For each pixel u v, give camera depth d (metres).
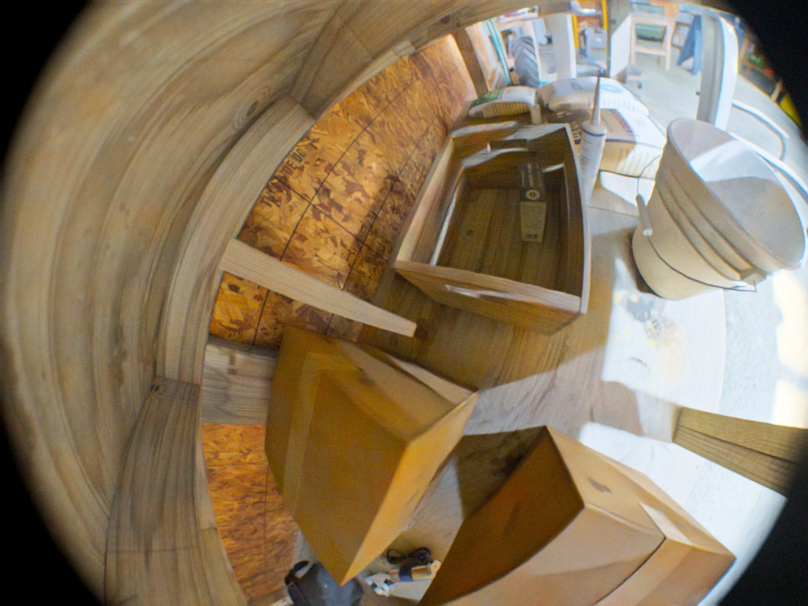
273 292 0.347
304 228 0.374
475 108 0.575
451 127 0.740
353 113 0.358
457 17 0.162
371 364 0.275
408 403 0.171
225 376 0.227
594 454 0.133
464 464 0.284
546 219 0.343
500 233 0.408
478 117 0.642
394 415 0.135
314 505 0.116
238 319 0.285
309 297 0.231
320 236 0.414
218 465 0.207
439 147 0.702
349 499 0.101
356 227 0.493
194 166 0.082
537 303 0.172
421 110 0.546
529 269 0.343
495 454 0.261
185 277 0.138
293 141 0.217
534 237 0.338
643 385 0.132
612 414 0.157
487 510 0.181
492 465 0.253
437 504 0.265
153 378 0.085
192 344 0.154
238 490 0.236
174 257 0.119
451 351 0.399
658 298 0.145
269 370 0.312
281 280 0.193
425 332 0.453
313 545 0.091
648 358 0.139
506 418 0.281
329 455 0.130
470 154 0.378
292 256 0.368
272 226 0.311
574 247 0.187
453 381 0.344
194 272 0.150
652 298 0.156
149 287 0.072
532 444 0.230
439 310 0.451
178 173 0.062
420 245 0.351
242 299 0.288
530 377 0.284
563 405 0.226
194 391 0.140
